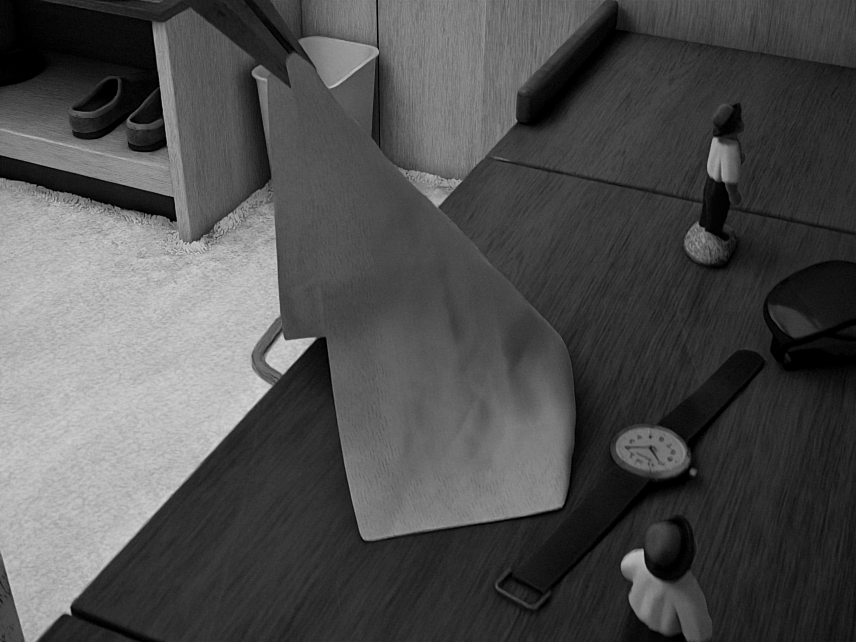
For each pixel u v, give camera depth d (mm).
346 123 540
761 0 1018
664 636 433
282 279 616
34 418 1811
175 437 1777
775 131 904
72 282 2129
